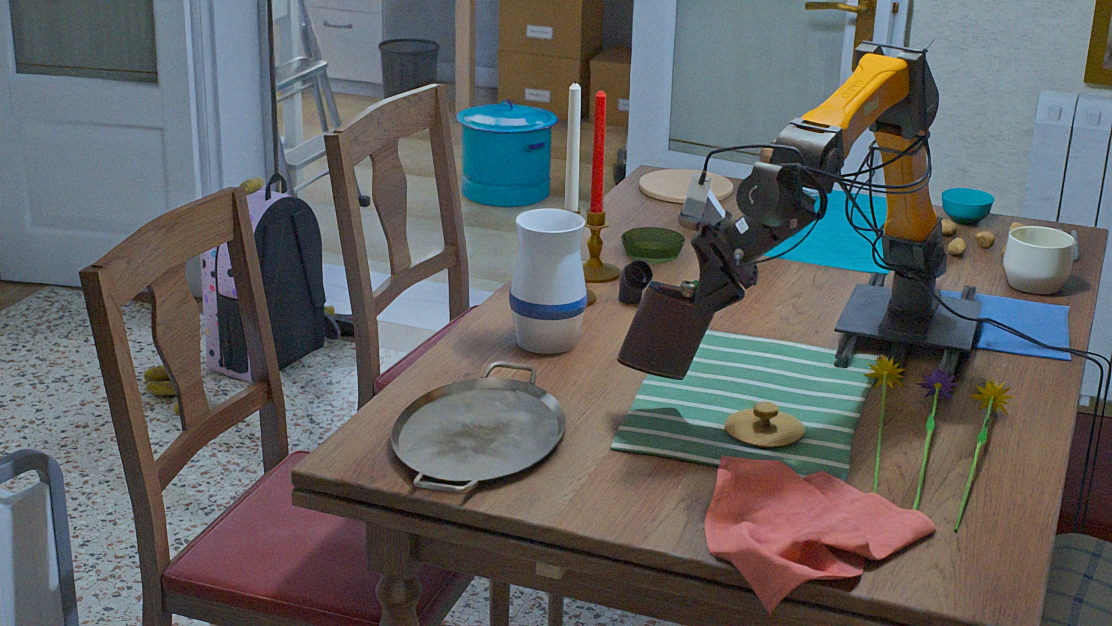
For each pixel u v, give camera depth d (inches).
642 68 145.43
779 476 76.12
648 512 73.89
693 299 80.43
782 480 75.85
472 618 118.13
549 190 209.45
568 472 77.32
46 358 159.11
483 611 119.02
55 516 90.62
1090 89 134.49
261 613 89.14
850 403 84.91
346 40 250.75
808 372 88.63
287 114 200.77
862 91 80.00
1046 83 135.65
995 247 108.52
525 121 203.26
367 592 88.12
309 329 160.55
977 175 140.65
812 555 70.08
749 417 82.26
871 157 87.04
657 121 146.45
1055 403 85.82
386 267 184.67
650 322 81.07
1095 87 134.28
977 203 114.30
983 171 140.33
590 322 94.71
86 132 169.17
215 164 172.08
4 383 153.54
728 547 69.64
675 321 80.92
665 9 142.32
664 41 143.42
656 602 75.93
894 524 72.57
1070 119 132.51
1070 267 100.11
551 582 77.82
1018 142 138.29
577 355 90.22
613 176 214.16
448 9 260.41
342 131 109.52
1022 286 100.59
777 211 74.98
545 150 205.54
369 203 200.92
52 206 173.07
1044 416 84.30
